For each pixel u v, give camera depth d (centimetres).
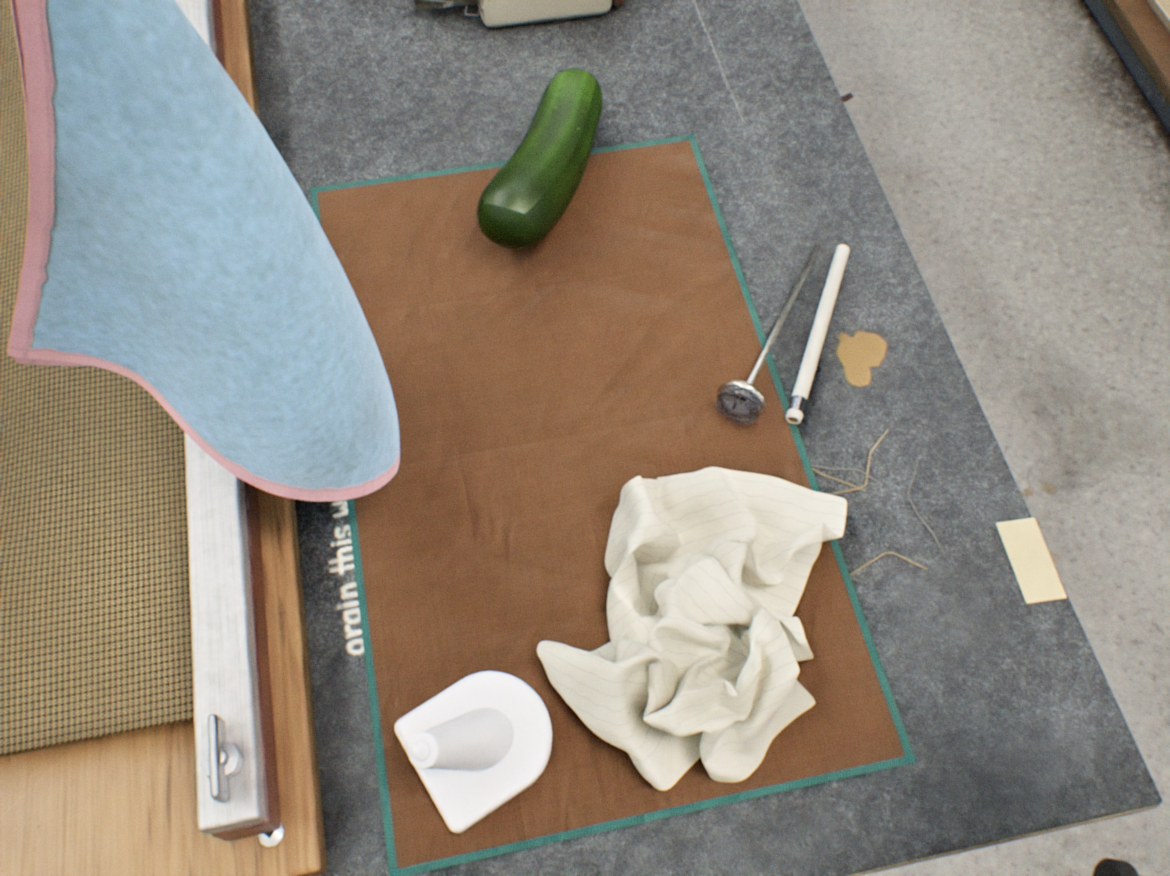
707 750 46.6
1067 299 169.0
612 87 70.2
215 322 36.9
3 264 56.9
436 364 59.1
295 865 44.7
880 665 51.5
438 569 53.2
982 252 173.2
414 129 67.9
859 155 67.8
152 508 49.5
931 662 51.8
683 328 60.8
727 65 71.5
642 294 61.9
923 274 170.7
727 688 46.3
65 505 49.4
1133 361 163.6
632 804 48.0
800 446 57.2
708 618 49.0
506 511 54.9
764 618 47.6
